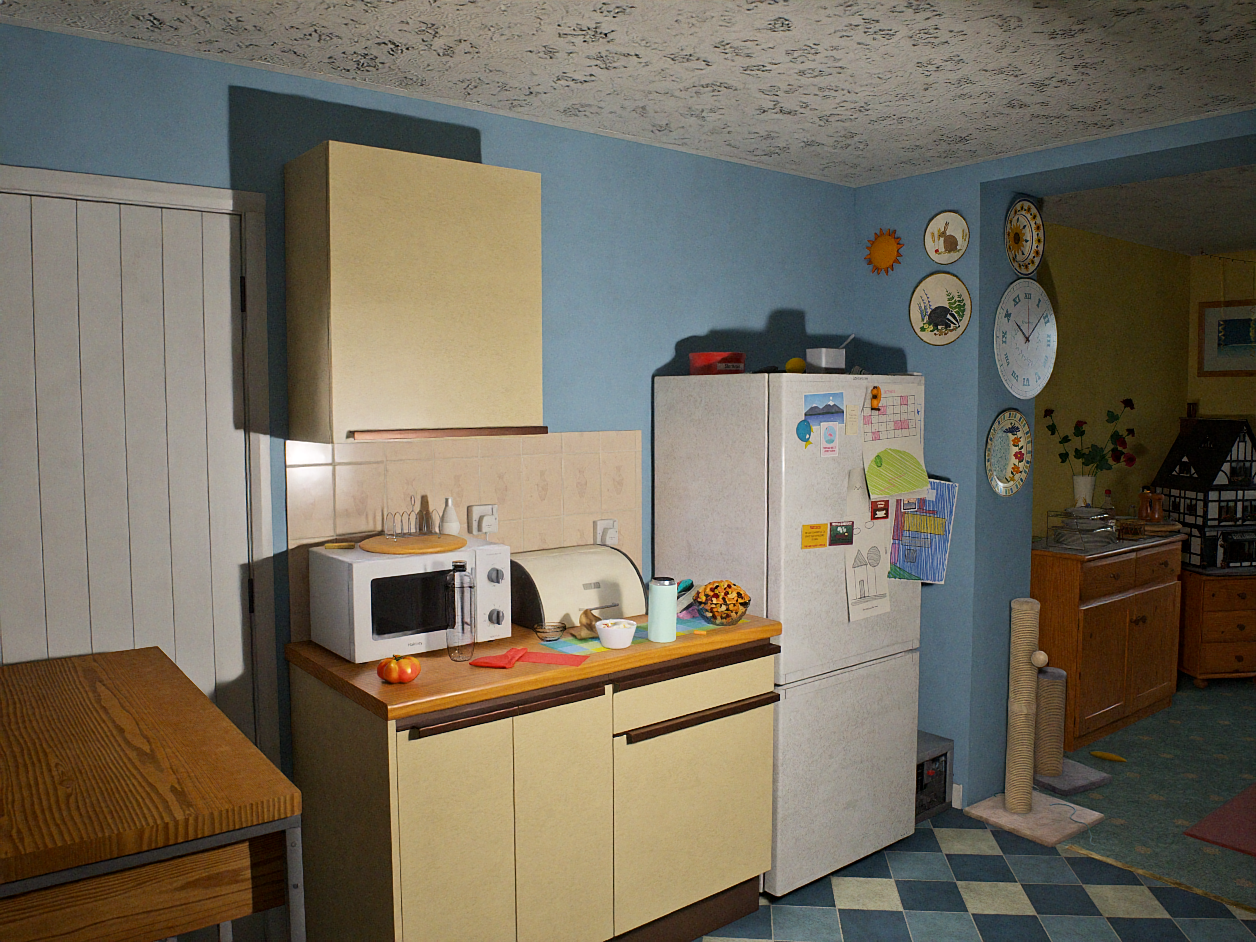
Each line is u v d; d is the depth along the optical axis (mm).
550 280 3042
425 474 2800
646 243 3273
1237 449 5072
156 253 2331
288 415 2547
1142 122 2944
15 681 1945
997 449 3619
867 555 3101
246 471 2497
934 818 3571
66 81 2185
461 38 2279
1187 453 5232
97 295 2255
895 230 3769
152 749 1576
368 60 2420
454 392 2508
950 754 3634
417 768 2141
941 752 3595
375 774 2159
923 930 2803
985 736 3690
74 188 2199
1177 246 5376
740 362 3195
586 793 2437
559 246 3057
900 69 2499
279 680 2569
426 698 2122
